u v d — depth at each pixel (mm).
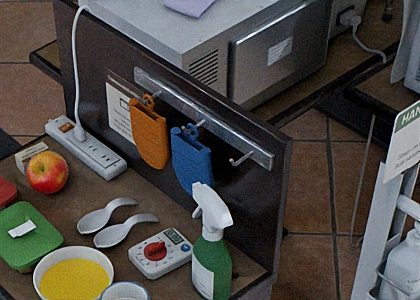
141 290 1449
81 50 1689
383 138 2965
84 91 1765
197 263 1487
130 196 1723
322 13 1964
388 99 2033
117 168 1751
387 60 2169
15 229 1610
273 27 1886
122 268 1601
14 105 3349
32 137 3212
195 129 1446
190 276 1571
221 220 1379
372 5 2286
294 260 2691
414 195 2818
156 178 1710
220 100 1413
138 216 1648
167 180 1680
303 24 1945
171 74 1484
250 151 1397
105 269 1564
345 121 3047
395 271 1451
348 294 2583
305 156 2992
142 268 1571
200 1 1862
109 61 1626
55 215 1710
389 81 2075
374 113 2044
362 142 3010
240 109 1393
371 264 1523
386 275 1477
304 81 2109
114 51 1594
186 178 1538
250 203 1491
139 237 1648
